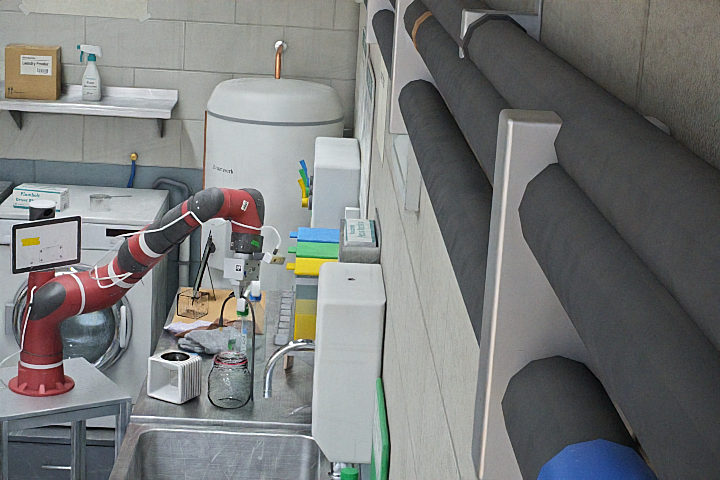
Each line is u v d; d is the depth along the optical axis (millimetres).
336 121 5295
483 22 974
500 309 622
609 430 546
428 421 1702
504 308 622
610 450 520
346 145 4725
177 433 3795
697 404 339
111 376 5361
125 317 5215
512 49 818
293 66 5670
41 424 4324
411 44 1540
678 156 473
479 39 933
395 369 2355
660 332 387
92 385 4551
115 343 5281
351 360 2718
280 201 5227
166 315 5913
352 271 2893
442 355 1573
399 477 2135
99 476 5379
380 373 2734
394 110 1558
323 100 5245
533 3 1032
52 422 4343
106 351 5294
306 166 5229
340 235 3277
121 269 4368
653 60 653
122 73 5662
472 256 828
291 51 5655
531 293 621
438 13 1234
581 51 834
